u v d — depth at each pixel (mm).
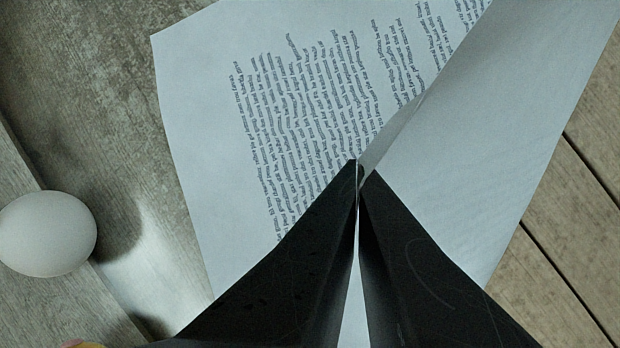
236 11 232
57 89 252
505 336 51
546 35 117
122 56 249
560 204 223
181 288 238
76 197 247
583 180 222
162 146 243
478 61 103
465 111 126
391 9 229
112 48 250
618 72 223
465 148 140
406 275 63
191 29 239
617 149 221
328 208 81
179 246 239
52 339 244
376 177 92
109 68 249
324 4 229
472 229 159
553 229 223
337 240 71
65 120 250
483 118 134
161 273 240
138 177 244
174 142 236
